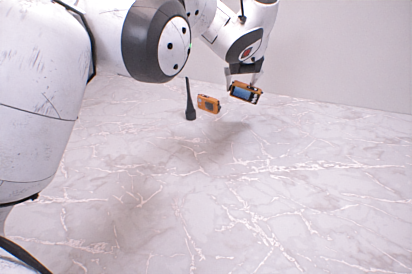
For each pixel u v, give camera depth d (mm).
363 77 1147
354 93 1191
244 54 735
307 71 1224
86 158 1043
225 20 711
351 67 1146
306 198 850
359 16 1054
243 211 822
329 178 908
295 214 808
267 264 701
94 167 1003
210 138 1097
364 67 1128
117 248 756
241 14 688
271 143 1055
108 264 724
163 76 378
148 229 793
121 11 348
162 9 348
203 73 1454
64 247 770
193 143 1078
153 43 345
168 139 1106
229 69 950
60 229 814
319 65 1191
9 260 319
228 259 715
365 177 906
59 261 741
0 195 315
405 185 877
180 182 923
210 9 513
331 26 1104
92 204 875
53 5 320
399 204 825
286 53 1223
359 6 1040
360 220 788
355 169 934
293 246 734
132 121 1217
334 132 1088
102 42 361
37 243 786
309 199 847
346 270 687
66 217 844
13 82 293
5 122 296
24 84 297
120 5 350
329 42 1134
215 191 886
